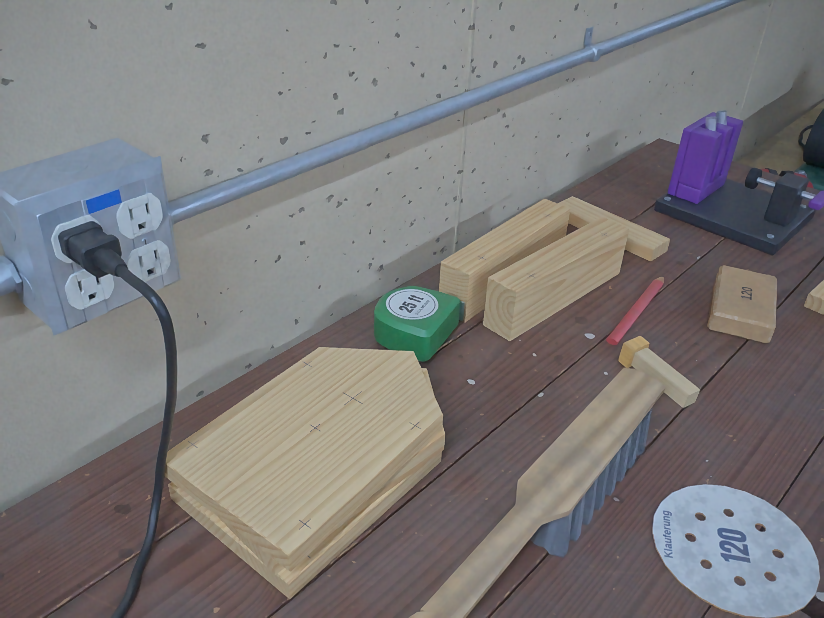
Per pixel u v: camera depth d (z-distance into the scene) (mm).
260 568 559
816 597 565
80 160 530
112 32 533
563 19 951
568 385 752
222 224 679
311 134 713
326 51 685
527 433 695
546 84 984
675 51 1234
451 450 675
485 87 865
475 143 920
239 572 567
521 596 558
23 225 484
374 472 575
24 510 606
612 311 859
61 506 610
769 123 1783
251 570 568
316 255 789
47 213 484
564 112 1048
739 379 769
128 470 643
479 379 755
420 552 586
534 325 829
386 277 898
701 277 923
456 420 707
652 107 1257
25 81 503
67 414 639
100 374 647
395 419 623
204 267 684
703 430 707
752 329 812
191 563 572
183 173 625
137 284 463
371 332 811
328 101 712
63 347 609
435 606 477
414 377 667
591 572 577
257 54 631
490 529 606
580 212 1009
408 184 855
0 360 573
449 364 773
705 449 687
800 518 625
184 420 694
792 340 825
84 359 629
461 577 495
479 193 973
